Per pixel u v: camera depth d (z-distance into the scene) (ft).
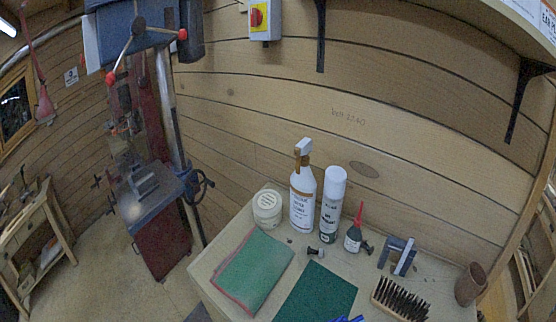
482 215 1.204
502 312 2.554
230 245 1.943
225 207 3.865
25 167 1.976
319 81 1.837
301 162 1.787
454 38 0.976
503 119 0.862
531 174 0.720
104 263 4.247
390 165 1.710
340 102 1.794
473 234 1.321
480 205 1.202
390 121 1.572
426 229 1.663
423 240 1.719
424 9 1.049
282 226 2.160
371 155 1.796
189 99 3.297
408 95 1.395
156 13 1.469
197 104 3.187
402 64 1.334
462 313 1.125
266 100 2.294
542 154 0.576
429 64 1.199
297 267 1.775
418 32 1.153
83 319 2.610
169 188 2.052
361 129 1.767
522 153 0.769
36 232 2.475
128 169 3.573
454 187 1.355
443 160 1.364
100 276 3.857
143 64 3.231
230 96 2.624
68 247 3.411
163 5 1.506
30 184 2.080
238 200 3.457
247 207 2.375
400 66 1.351
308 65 1.837
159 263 4.310
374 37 1.389
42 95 1.079
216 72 2.646
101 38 1.019
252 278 1.600
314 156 2.194
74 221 4.431
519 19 0.299
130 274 4.282
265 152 2.617
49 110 1.232
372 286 1.572
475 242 1.310
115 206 6.323
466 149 1.188
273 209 2.056
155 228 4.092
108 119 5.553
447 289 1.367
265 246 1.913
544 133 0.524
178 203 5.989
